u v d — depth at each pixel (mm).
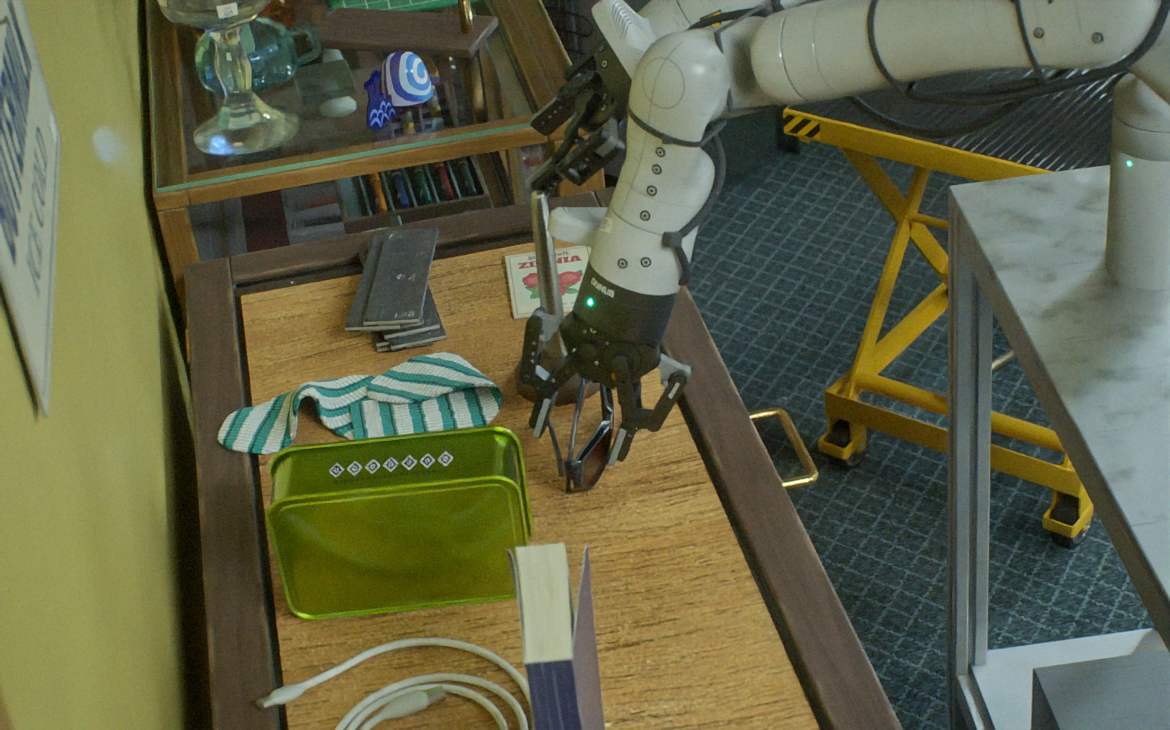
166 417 1831
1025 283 1967
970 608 2430
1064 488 2806
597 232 1550
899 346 3152
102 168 1695
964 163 2582
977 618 2431
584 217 1579
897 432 2953
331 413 1736
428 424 1707
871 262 3583
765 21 1424
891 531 2944
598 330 1552
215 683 1457
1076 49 1261
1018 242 2033
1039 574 2831
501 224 1989
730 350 3390
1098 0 1241
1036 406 3169
